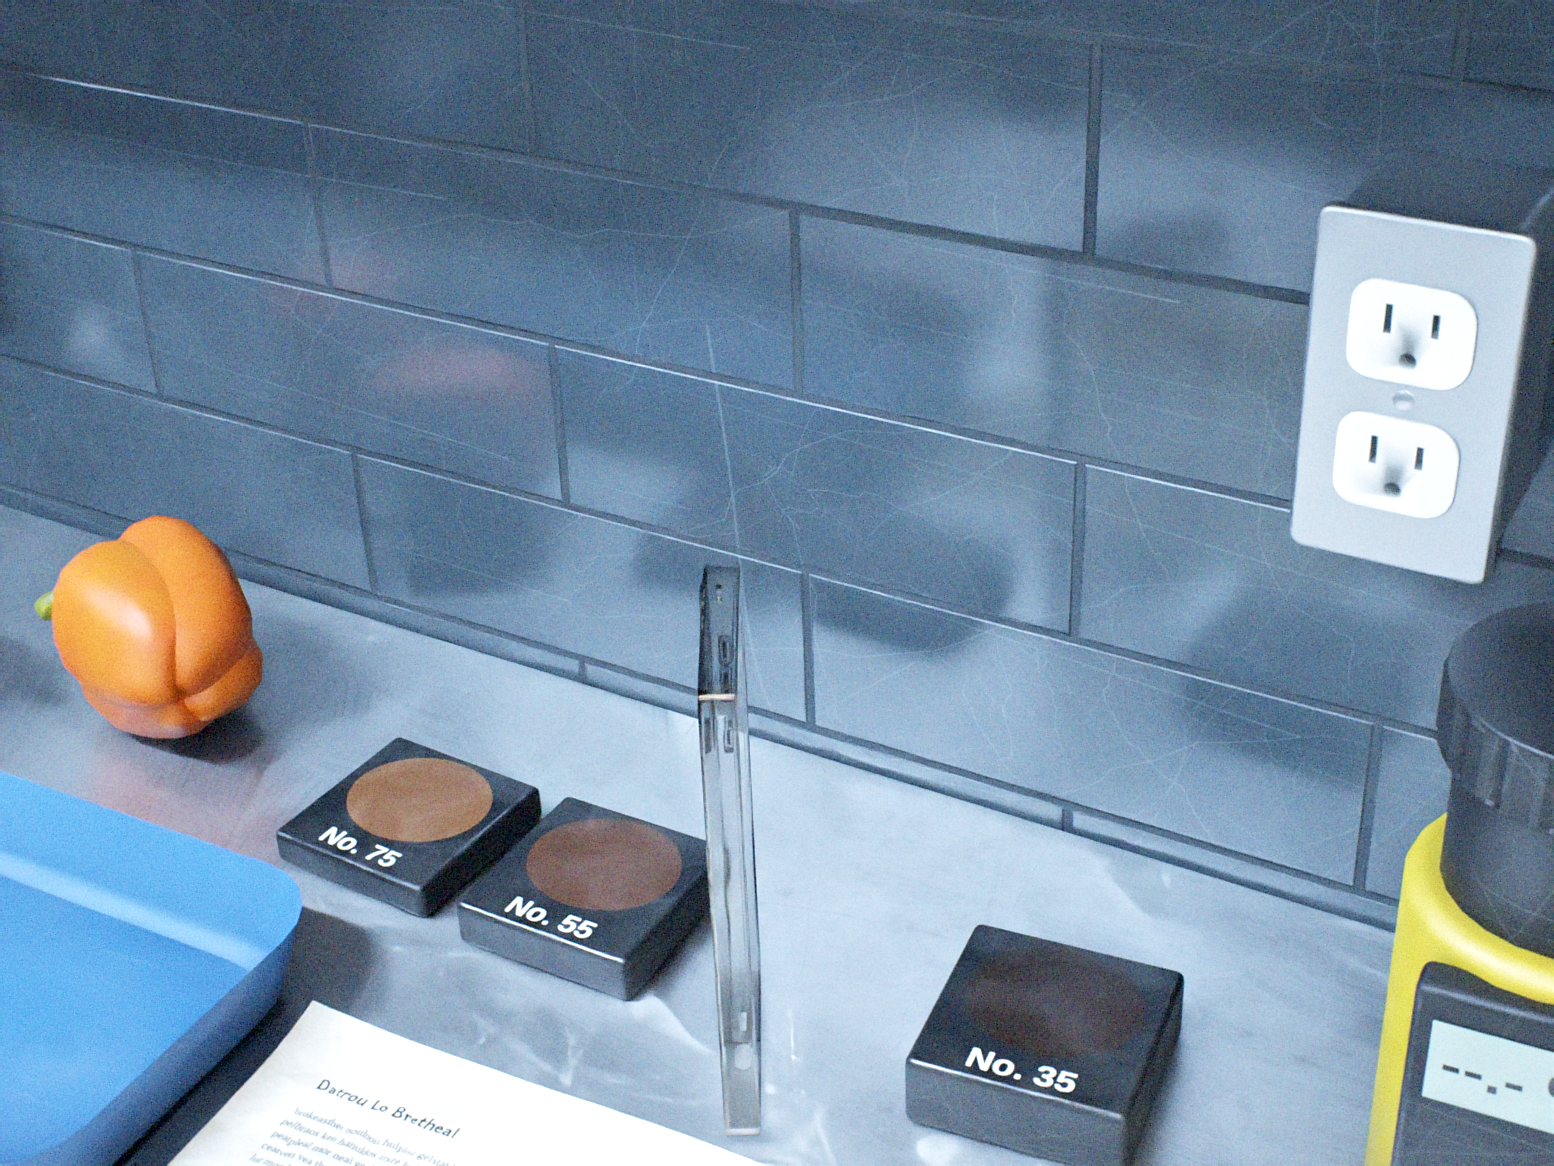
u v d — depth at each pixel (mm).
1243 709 740
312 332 888
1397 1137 594
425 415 877
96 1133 653
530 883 760
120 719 856
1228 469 701
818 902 773
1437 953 579
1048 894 772
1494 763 545
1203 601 729
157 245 912
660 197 767
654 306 791
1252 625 723
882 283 736
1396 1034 609
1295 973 732
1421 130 619
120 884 783
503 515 880
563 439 844
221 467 957
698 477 818
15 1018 736
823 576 809
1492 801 550
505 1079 702
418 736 870
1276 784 747
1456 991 564
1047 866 785
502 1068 708
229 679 850
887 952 749
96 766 862
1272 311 668
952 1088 665
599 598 874
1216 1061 698
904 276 730
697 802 826
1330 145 635
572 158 779
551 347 826
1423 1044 574
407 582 929
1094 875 780
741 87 729
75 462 1009
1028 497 746
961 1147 671
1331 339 603
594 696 890
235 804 837
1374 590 694
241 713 889
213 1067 714
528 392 842
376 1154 677
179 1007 738
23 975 755
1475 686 557
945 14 679
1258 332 674
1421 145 621
